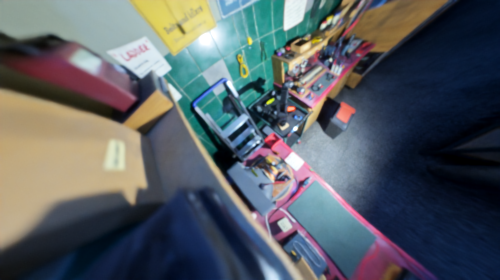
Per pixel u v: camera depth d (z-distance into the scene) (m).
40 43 0.286
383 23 1.301
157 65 0.569
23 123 0.178
